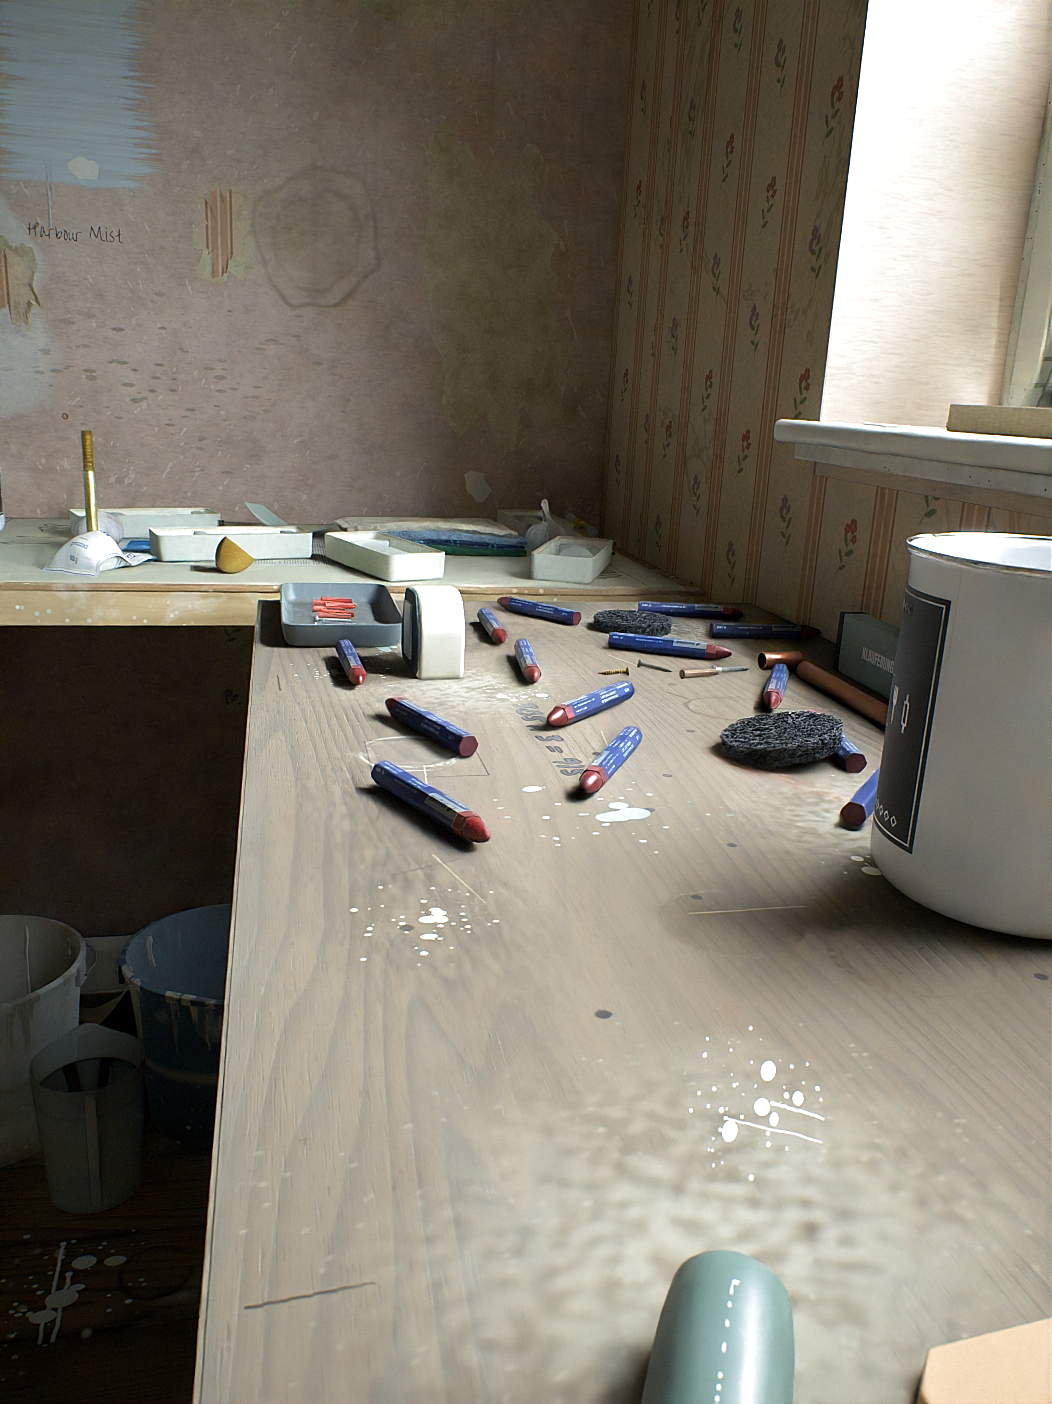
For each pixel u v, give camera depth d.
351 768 0.650
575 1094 0.359
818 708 0.826
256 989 0.411
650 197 1.579
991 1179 0.329
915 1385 0.258
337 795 0.607
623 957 0.448
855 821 0.594
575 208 1.704
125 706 1.771
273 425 1.699
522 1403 0.249
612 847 0.555
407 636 0.865
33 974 1.618
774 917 0.489
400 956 0.440
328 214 1.633
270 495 1.727
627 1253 0.293
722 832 0.582
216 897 1.893
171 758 1.810
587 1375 0.256
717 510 1.354
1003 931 0.474
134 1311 1.246
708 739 0.739
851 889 0.521
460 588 1.244
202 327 1.640
